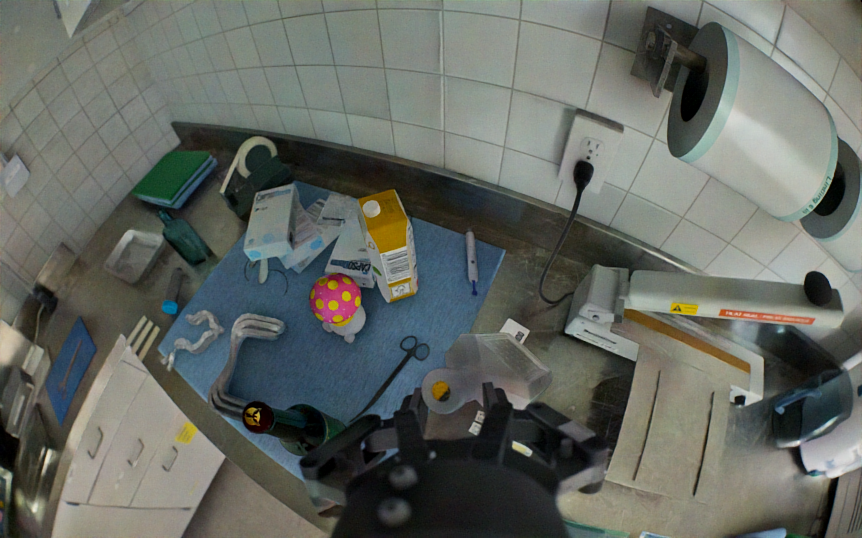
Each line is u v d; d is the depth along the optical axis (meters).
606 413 0.419
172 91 0.753
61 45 0.319
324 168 0.722
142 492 0.650
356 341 0.513
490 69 0.384
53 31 0.255
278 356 0.503
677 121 0.233
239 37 0.490
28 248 0.490
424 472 0.075
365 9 0.370
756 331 0.407
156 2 0.426
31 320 0.525
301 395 0.467
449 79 0.427
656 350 0.395
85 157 0.621
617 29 0.249
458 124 0.491
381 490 0.072
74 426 0.400
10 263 0.420
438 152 0.562
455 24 0.345
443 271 0.577
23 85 0.257
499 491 0.066
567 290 0.541
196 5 0.427
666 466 0.301
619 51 0.270
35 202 0.478
